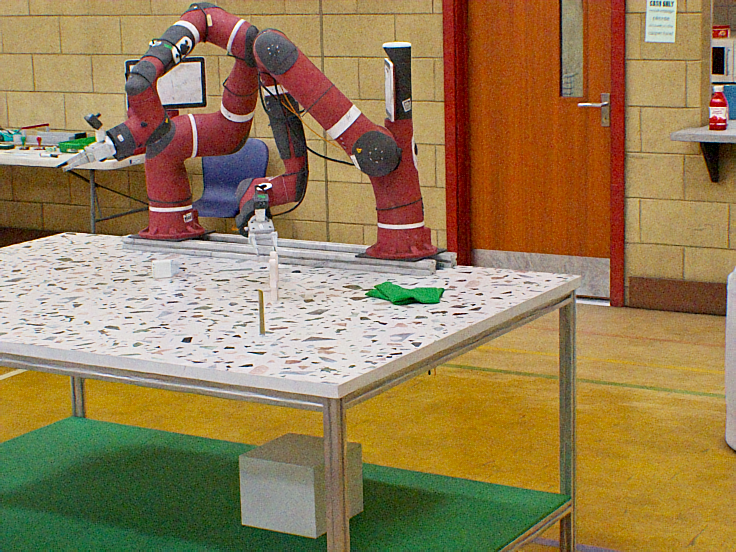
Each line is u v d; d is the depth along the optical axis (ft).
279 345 12.760
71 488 16.005
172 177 16.757
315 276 15.422
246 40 15.699
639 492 17.730
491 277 15.154
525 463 18.827
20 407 21.750
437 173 28.052
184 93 16.802
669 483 17.998
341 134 14.683
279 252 16.112
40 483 16.183
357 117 14.724
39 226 32.726
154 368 12.394
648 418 20.472
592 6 26.427
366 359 12.251
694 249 26.021
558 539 16.396
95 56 31.236
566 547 15.583
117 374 12.679
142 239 16.983
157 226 16.899
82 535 14.697
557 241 27.503
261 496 14.688
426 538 14.390
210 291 14.868
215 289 14.950
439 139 27.911
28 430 20.681
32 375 23.401
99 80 31.295
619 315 26.165
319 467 14.418
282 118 15.017
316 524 14.450
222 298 14.553
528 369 22.990
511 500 15.315
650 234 26.340
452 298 14.295
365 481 15.976
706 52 25.592
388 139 14.802
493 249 28.127
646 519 16.896
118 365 12.576
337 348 12.613
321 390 11.628
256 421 20.805
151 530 14.777
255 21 29.304
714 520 16.813
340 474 11.743
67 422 18.280
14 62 32.258
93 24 31.116
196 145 16.551
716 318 25.776
